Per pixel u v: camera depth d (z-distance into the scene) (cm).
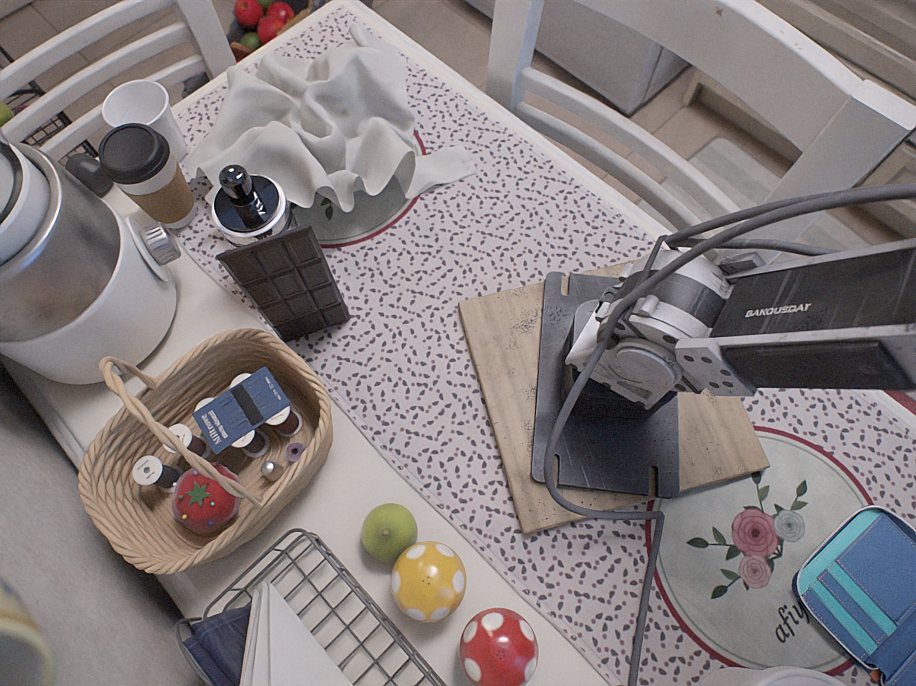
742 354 33.8
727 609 49.3
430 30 179.1
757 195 153.5
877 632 48.0
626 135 69.2
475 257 62.6
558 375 55.0
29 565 40.7
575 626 49.0
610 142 161.5
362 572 51.1
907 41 114.0
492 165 67.1
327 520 52.8
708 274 38.6
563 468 51.7
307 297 52.5
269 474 51.7
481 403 56.5
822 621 48.5
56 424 58.0
